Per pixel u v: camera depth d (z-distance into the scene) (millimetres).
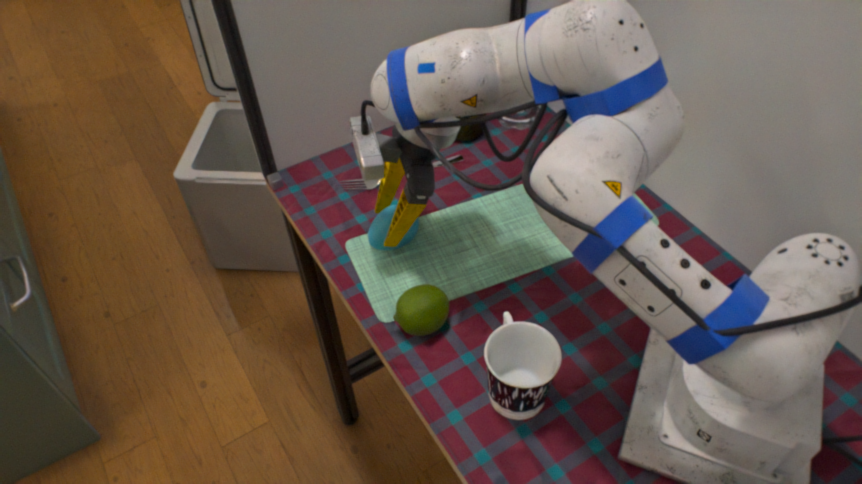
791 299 506
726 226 903
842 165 718
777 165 790
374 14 957
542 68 577
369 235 902
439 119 735
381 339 834
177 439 1615
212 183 1698
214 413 1660
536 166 544
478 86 612
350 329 1822
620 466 721
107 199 2179
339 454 1583
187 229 2083
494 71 614
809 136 738
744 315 483
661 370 788
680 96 876
